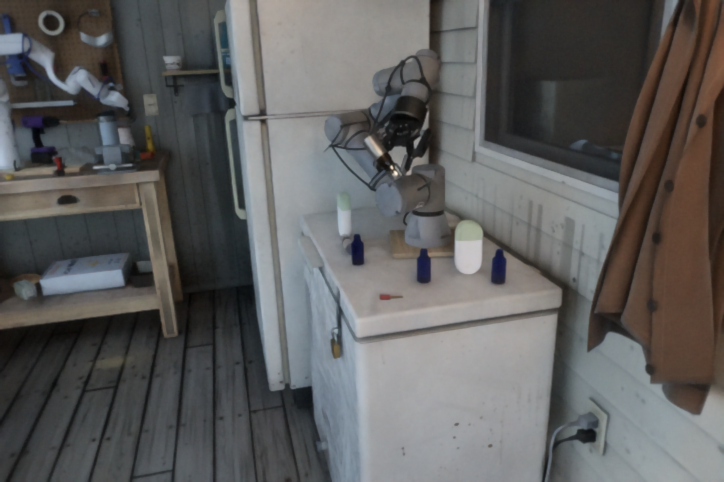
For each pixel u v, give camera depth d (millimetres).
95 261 2986
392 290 1271
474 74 1721
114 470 1969
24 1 2738
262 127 1872
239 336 2871
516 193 1550
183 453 2040
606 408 1265
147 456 2032
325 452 1907
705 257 805
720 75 731
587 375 1313
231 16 1743
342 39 1833
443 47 1923
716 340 855
